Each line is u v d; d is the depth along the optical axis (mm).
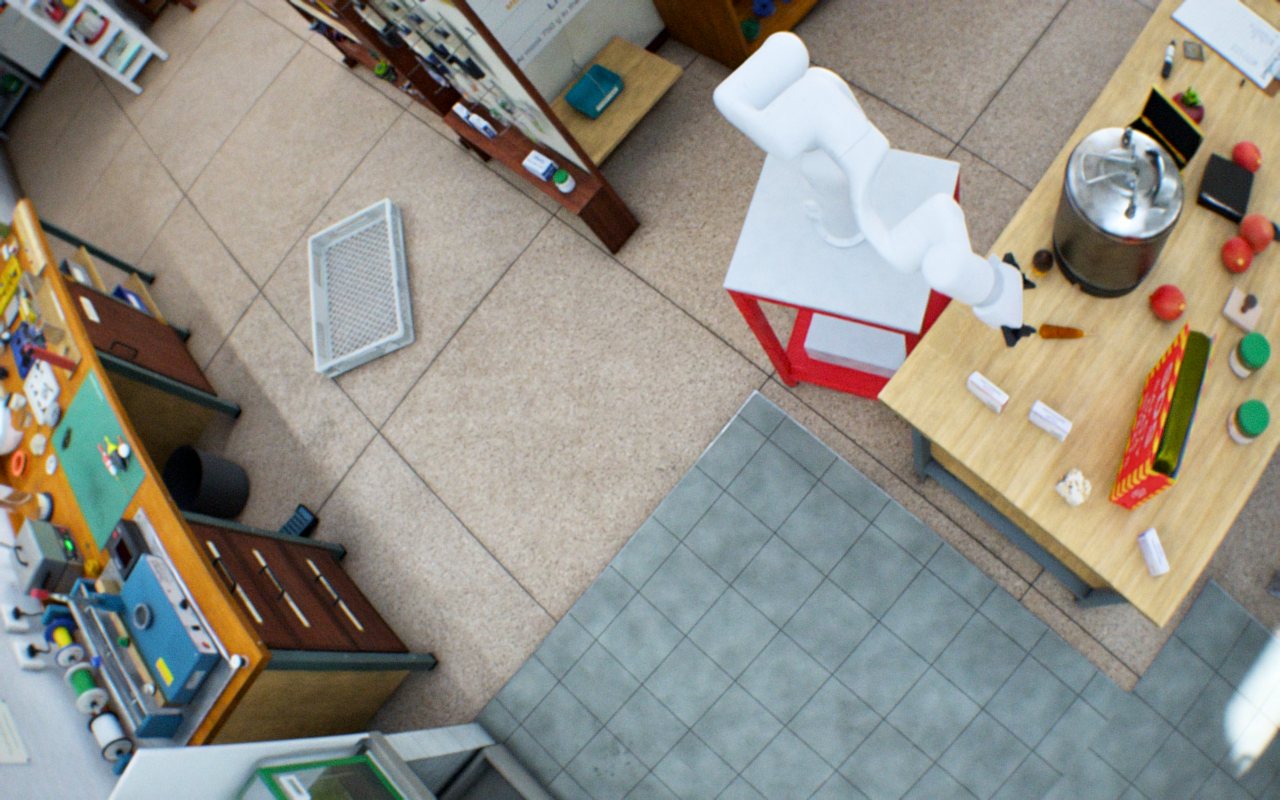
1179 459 1125
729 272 1827
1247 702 1855
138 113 4225
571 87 2803
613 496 2640
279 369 3234
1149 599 1328
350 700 2403
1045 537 2015
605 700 2480
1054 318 1512
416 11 2132
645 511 2595
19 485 2396
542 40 2572
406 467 2912
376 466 2956
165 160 3952
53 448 2355
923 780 2129
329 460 3034
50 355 2277
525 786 2380
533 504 2720
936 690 2186
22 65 4720
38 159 4657
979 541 2255
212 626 1929
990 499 2088
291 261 3367
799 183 1826
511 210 3042
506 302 2945
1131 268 1328
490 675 2621
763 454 2518
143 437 2905
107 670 1862
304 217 3410
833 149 1188
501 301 2953
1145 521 1365
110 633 2046
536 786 2428
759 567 2438
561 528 2669
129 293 3419
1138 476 1179
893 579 2305
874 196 1763
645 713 2432
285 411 3168
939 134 2587
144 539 2064
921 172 1741
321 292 3211
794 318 2595
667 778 2359
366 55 3295
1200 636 1960
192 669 1820
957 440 1522
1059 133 2452
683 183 2839
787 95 1178
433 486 2858
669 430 2635
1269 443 1306
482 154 3094
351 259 3246
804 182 1823
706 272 2728
